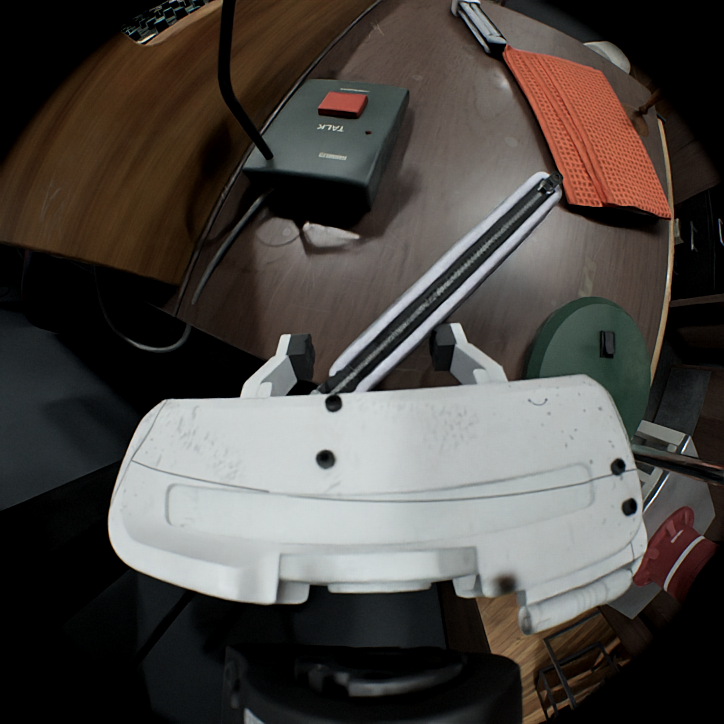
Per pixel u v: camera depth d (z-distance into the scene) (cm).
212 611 27.6
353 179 17.2
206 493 8.4
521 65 17.5
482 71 19.3
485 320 21.2
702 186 42.3
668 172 19.7
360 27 20.0
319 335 22.5
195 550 6.3
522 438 8.6
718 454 43.4
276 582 6.3
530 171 19.9
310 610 35.3
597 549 5.5
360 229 21.8
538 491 7.5
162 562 5.7
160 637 17.6
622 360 18.0
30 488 23.9
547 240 20.2
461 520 7.3
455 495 7.9
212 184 20.8
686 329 67.6
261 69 16.3
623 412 18.2
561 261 20.2
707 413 54.6
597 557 5.4
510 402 9.5
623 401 18.2
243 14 9.9
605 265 19.6
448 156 20.6
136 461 8.7
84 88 5.6
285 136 18.0
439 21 18.9
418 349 21.8
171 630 21.2
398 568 5.4
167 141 13.8
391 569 5.4
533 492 7.5
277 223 22.4
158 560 5.7
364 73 20.6
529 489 7.6
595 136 16.5
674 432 34.4
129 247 15.8
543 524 6.5
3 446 24.4
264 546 7.0
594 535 5.8
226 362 103.6
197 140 16.2
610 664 67.0
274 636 27.9
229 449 9.3
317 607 36.5
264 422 10.0
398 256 21.6
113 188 12.0
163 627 18.9
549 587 6.1
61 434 39.6
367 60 20.4
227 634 25.0
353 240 21.9
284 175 18.0
